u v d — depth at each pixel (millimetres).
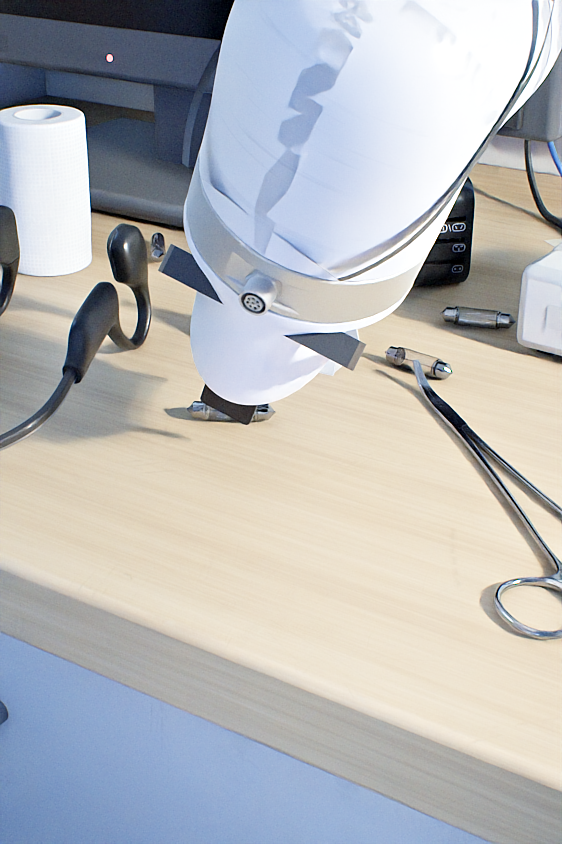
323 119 328
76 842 466
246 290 374
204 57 719
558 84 619
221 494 445
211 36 711
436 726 337
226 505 439
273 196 354
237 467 463
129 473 458
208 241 386
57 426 491
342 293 379
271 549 414
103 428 490
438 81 319
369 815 379
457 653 365
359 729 349
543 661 362
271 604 386
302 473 459
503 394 520
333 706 351
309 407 508
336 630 374
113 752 434
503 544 417
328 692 351
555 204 756
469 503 441
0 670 452
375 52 316
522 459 470
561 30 375
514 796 328
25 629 412
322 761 361
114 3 738
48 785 462
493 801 332
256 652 365
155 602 386
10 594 410
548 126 628
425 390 516
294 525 427
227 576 399
